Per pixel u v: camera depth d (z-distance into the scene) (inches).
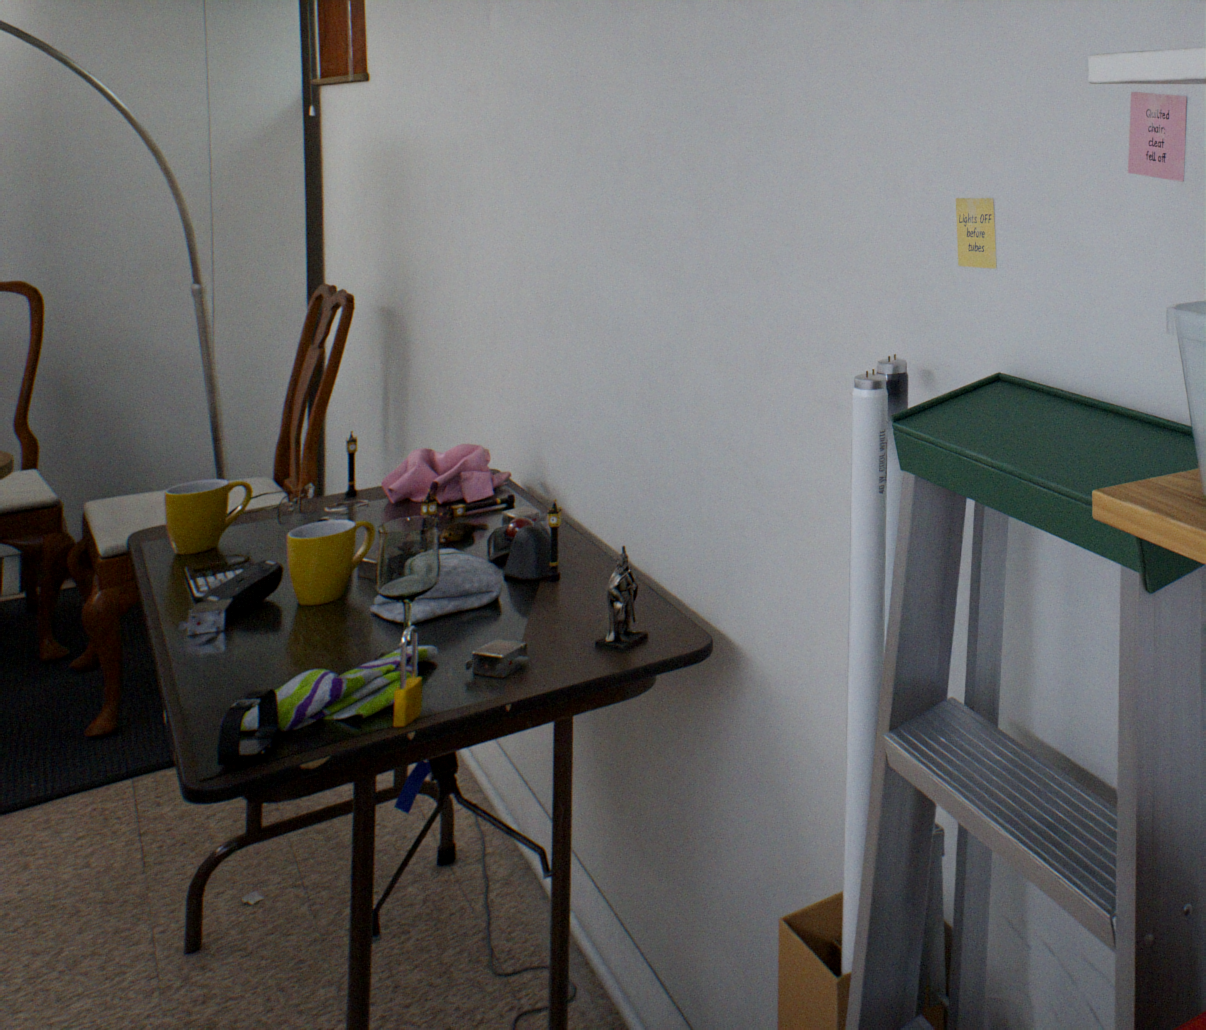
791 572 73.56
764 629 76.51
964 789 48.21
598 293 99.50
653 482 90.77
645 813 92.18
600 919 98.20
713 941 82.67
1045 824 45.62
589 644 77.14
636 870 93.54
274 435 192.53
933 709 53.41
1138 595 41.28
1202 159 45.93
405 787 77.07
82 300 180.78
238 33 189.00
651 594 84.42
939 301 60.37
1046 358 53.73
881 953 54.21
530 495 106.92
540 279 111.34
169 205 185.31
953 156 59.08
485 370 125.85
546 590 85.91
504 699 70.71
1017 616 55.90
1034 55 53.85
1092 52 50.76
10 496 154.93
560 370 107.32
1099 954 52.05
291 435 154.59
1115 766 50.89
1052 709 54.06
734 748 80.07
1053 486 44.09
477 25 125.25
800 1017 58.27
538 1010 93.86
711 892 82.93
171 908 108.09
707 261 82.53
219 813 121.38
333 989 97.35
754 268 76.87
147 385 184.67
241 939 103.62
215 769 65.18
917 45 61.37
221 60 188.02
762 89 75.36
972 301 58.12
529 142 112.99
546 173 109.35
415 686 68.94
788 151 72.84
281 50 191.70
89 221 180.91
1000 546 53.54
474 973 97.97
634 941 93.70
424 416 146.23
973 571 53.54
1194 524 31.32
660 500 89.73
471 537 97.02
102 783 127.55
